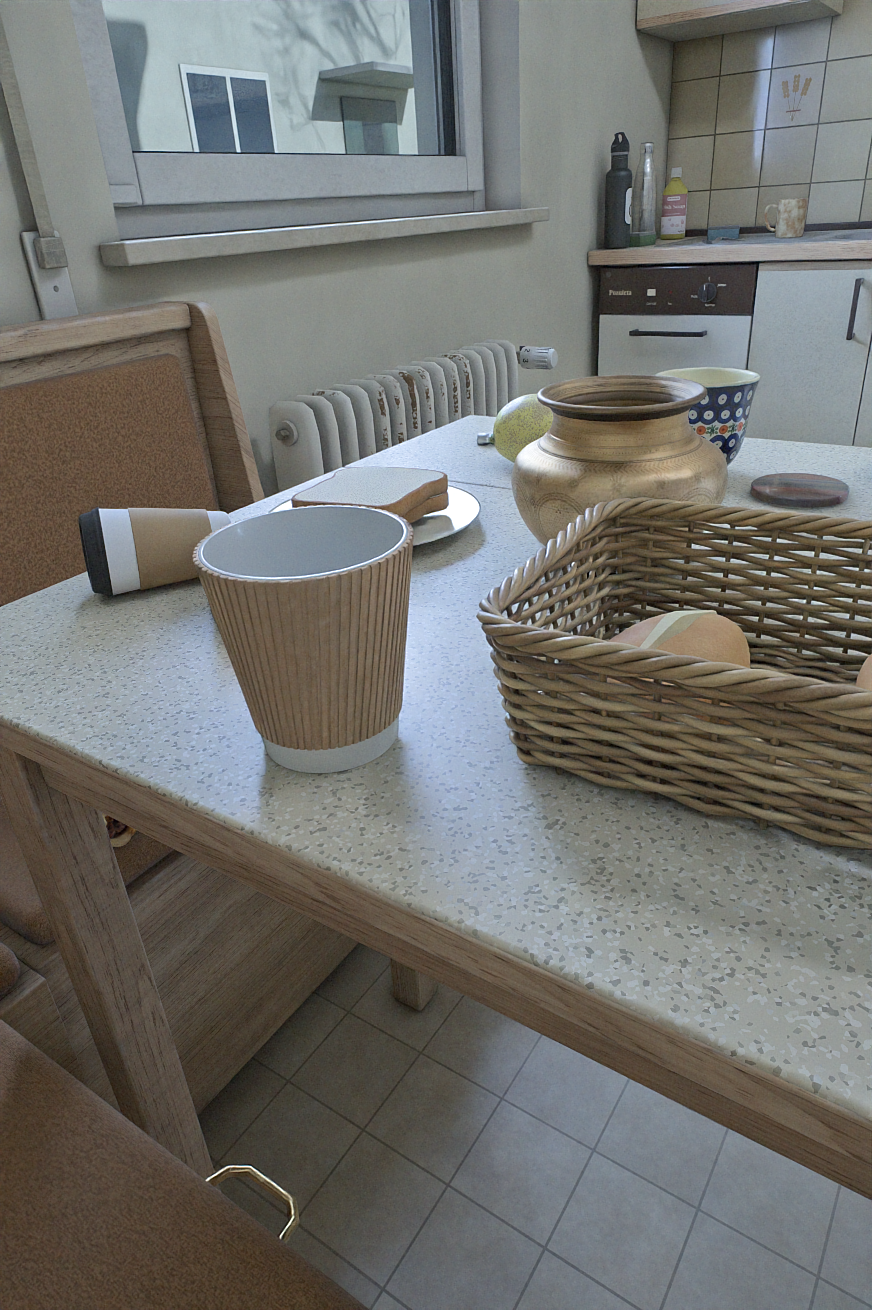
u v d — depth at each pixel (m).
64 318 1.122
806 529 0.456
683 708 0.339
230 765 0.428
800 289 2.166
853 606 0.456
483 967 0.324
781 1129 0.329
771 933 0.310
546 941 0.314
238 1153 1.015
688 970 0.298
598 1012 0.297
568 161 2.210
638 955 0.305
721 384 0.731
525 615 0.418
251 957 1.048
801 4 2.161
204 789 0.411
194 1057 0.999
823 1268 0.870
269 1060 1.125
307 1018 1.180
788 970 0.295
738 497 0.750
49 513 1.100
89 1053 0.860
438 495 0.716
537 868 0.348
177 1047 0.970
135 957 0.700
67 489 1.115
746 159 2.600
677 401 0.525
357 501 0.670
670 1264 0.882
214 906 0.970
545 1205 0.941
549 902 0.331
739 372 0.791
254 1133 1.036
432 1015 1.172
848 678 0.455
